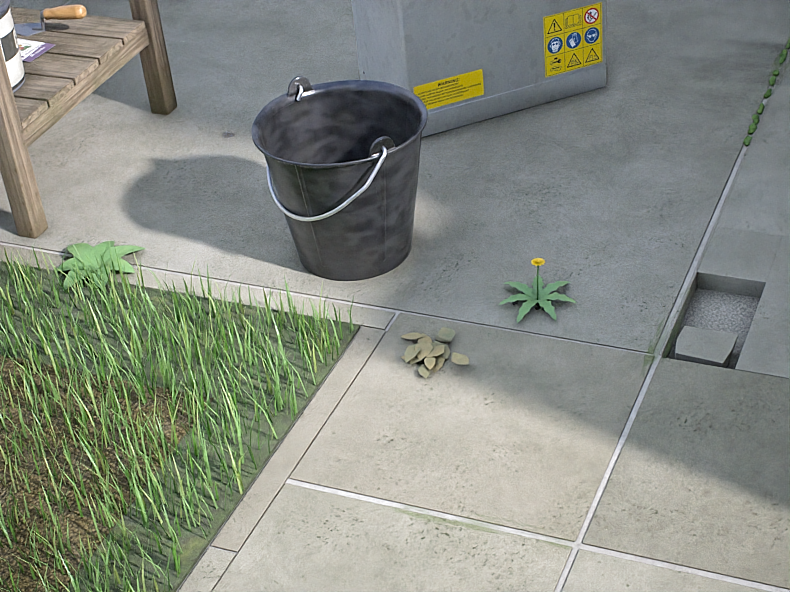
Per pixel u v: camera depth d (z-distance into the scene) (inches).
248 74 132.44
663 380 92.15
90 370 97.75
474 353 96.05
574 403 91.06
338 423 91.37
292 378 91.79
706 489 83.85
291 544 82.98
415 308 100.70
